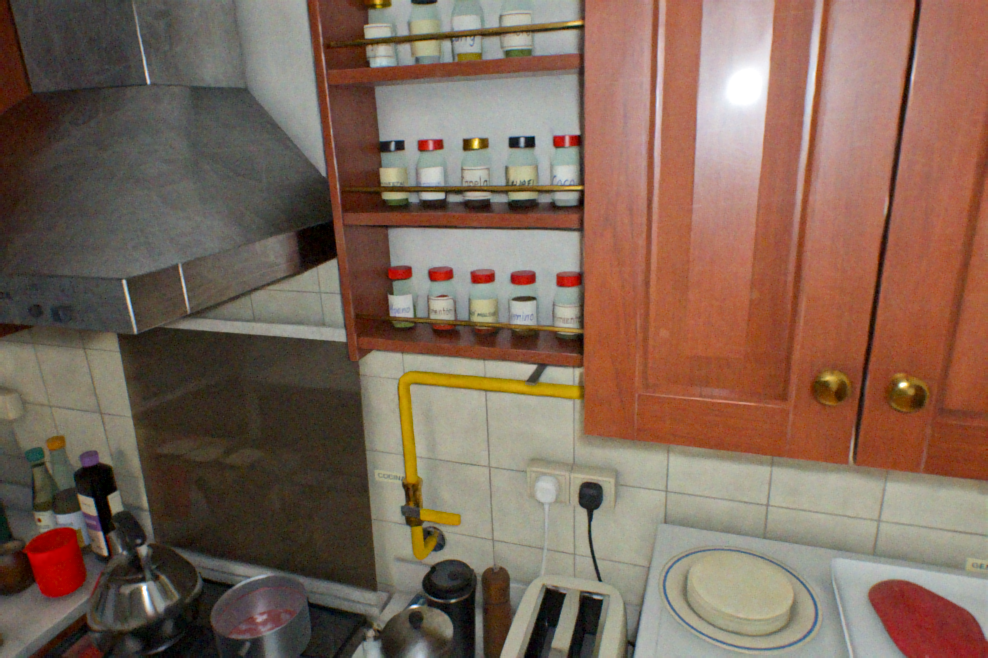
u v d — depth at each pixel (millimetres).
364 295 1016
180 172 828
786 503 991
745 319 614
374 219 932
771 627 795
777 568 897
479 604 1234
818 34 532
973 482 896
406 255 1080
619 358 665
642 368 663
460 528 1208
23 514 1610
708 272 612
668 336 647
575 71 830
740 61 550
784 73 545
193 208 804
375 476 1235
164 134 851
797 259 588
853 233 561
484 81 951
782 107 553
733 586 841
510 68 807
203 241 782
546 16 897
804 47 537
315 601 1317
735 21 543
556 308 934
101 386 1406
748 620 790
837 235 566
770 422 635
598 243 636
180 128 882
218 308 1234
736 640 779
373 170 1017
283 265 904
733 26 544
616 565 1123
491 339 969
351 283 978
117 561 1201
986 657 751
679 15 558
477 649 1144
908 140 528
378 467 1227
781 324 611
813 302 589
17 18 928
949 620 796
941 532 930
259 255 856
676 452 1024
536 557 1173
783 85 548
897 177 539
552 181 885
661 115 589
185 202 801
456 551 1228
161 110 877
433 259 1066
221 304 1229
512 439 1113
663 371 660
